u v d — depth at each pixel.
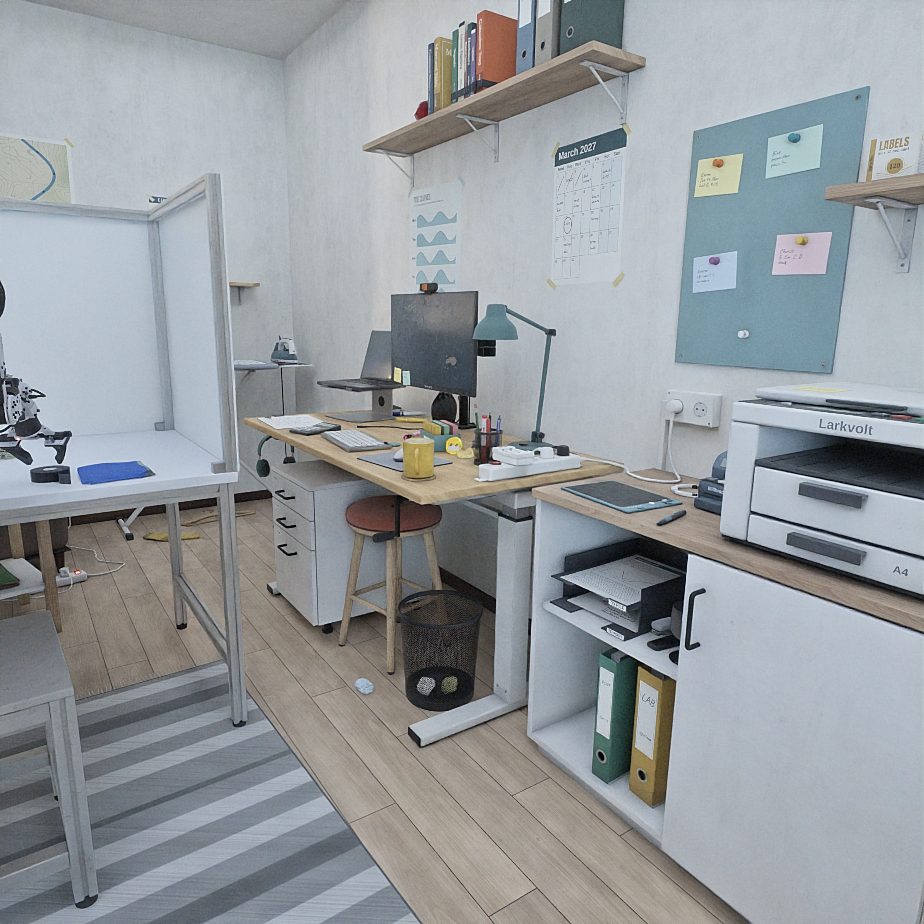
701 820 1.314
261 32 3.471
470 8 2.384
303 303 3.981
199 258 1.824
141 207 3.582
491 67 2.101
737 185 1.600
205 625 2.058
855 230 1.406
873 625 1.003
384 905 1.323
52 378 2.143
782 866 1.175
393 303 2.435
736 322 1.643
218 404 1.825
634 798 1.540
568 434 2.201
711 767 1.280
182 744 1.809
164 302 2.260
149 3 3.164
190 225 1.866
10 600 2.703
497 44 2.098
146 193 3.583
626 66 1.794
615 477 1.772
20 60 3.186
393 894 1.348
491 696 1.995
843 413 1.060
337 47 3.264
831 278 1.445
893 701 0.991
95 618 2.561
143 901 1.324
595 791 1.637
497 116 2.254
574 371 2.146
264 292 4.029
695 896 1.361
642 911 1.325
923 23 1.267
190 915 1.295
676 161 1.748
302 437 2.290
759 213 1.564
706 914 1.320
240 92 3.751
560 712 1.830
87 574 2.938
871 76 1.350
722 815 1.270
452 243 2.631
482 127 2.387
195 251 1.851
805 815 1.128
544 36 1.834
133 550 3.302
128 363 2.259
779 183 1.517
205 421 1.968
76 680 2.128
